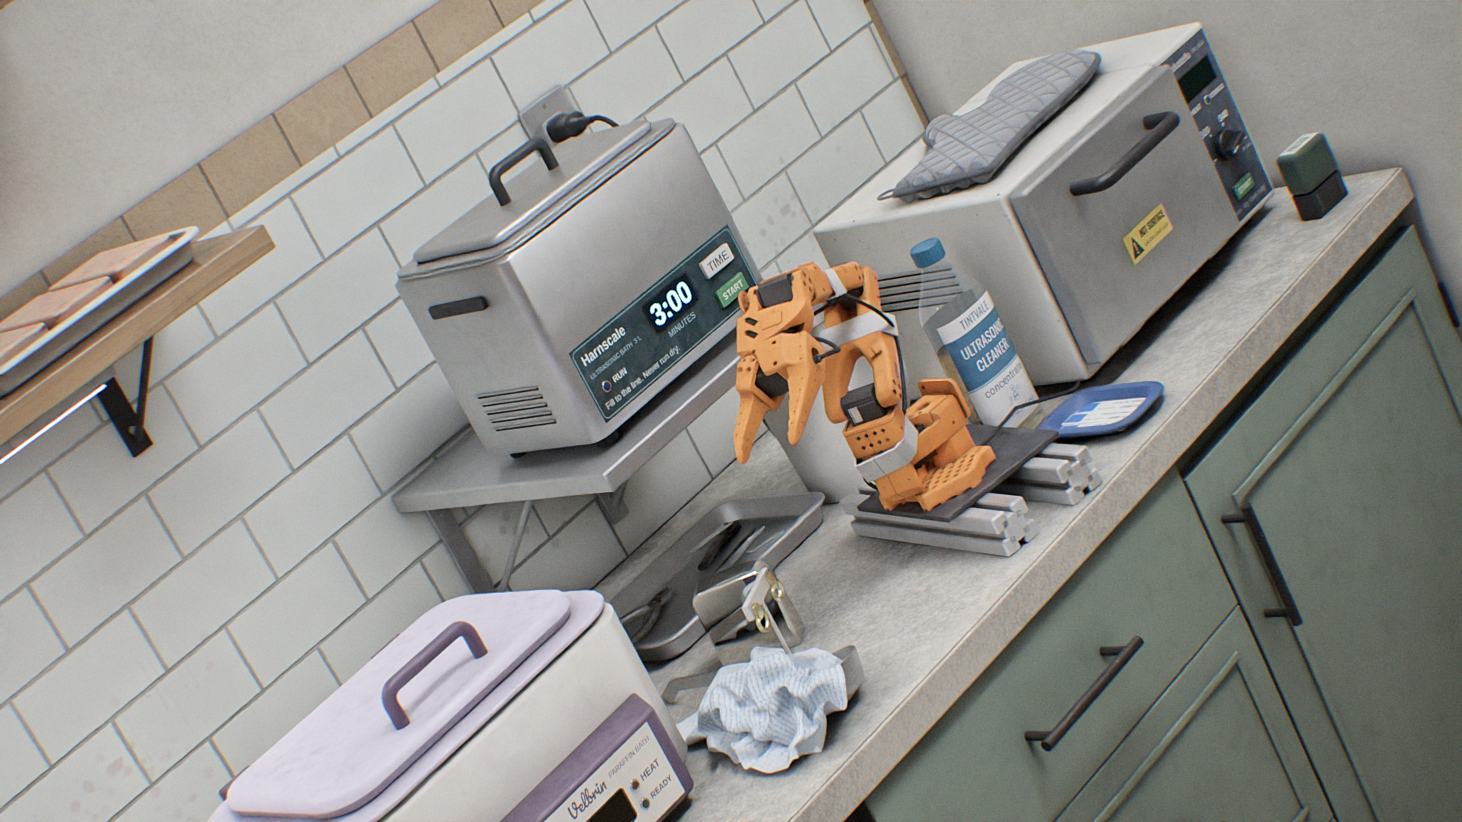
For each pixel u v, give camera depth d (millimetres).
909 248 2737
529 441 2544
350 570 2647
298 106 2650
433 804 2142
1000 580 2400
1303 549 2681
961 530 2489
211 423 2554
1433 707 2818
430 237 2744
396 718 2185
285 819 2183
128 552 2482
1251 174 2880
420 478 2693
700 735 2369
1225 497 2602
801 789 2219
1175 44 2814
